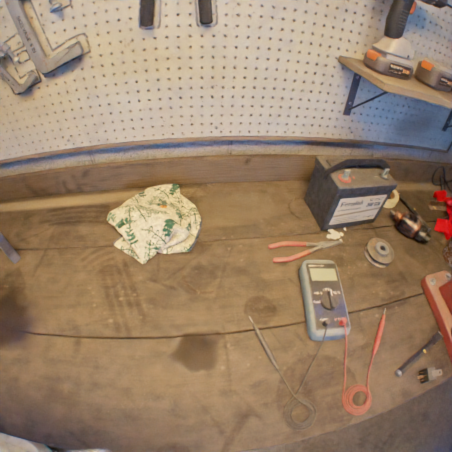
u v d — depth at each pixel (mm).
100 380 402
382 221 706
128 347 453
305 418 370
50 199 720
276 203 737
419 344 449
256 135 698
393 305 521
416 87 432
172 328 487
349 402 380
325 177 601
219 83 578
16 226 640
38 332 448
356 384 404
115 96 565
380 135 723
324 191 629
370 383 405
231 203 730
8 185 672
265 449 926
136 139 663
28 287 516
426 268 589
